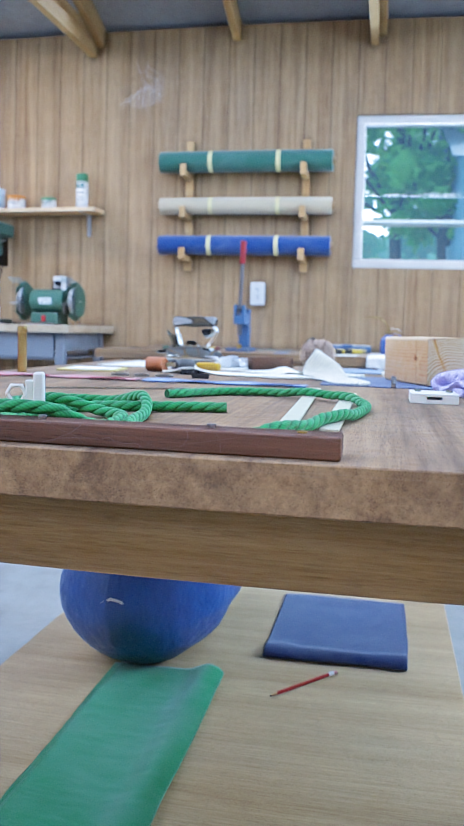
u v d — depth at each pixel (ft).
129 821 3.224
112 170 13.844
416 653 5.231
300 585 2.029
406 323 13.076
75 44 13.757
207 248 13.207
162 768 3.639
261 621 5.760
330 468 1.752
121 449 1.890
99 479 1.867
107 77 13.698
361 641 5.372
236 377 4.971
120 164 13.804
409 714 4.367
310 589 2.024
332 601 6.156
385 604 6.113
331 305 13.299
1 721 4.149
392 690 4.668
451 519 1.709
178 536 2.083
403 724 4.251
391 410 3.070
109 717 4.198
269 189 13.319
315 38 12.916
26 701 4.390
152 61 13.508
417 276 12.966
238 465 1.794
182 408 2.777
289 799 3.524
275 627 5.605
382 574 1.983
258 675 4.838
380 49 12.723
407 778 3.714
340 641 5.365
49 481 1.894
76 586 4.700
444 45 12.514
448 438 2.266
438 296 12.928
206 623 4.925
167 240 13.332
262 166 12.894
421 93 12.663
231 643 5.333
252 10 12.893
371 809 3.457
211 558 2.071
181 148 13.556
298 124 13.114
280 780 3.679
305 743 4.029
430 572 1.957
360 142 12.985
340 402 3.219
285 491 1.778
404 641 5.367
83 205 13.618
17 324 12.199
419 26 12.562
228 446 1.842
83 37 13.017
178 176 13.615
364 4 12.504
